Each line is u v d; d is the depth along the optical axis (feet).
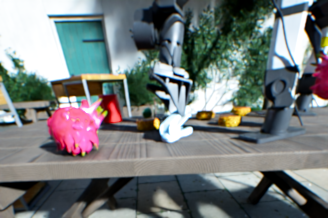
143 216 4.920
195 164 1.323
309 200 2.892
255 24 11.577
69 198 5.898
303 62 13.406
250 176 6.729
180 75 1.573
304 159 1.312
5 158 1.424
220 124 2.160
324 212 2.620
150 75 1.489
